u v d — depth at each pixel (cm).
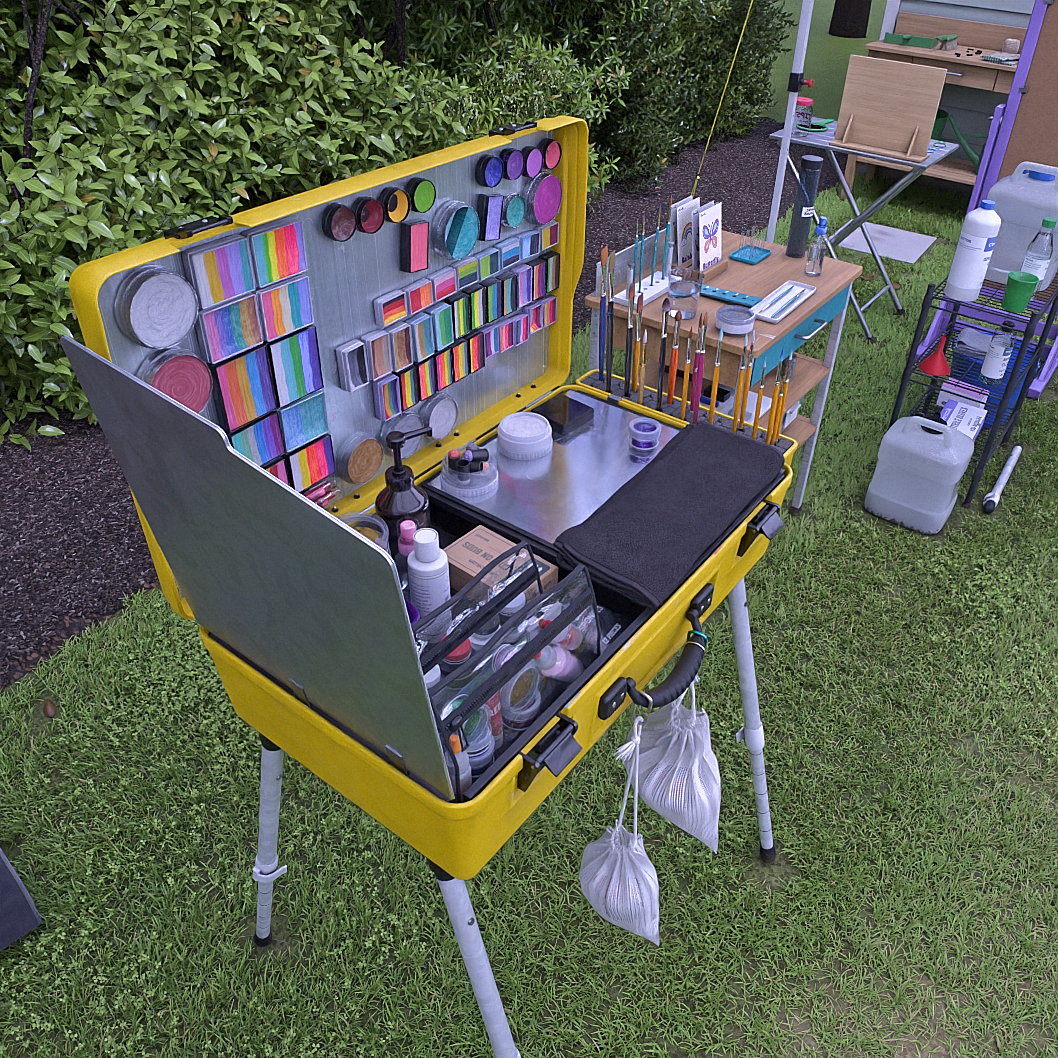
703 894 164.6
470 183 112.9
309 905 161.7
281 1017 145.6
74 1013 144.8
